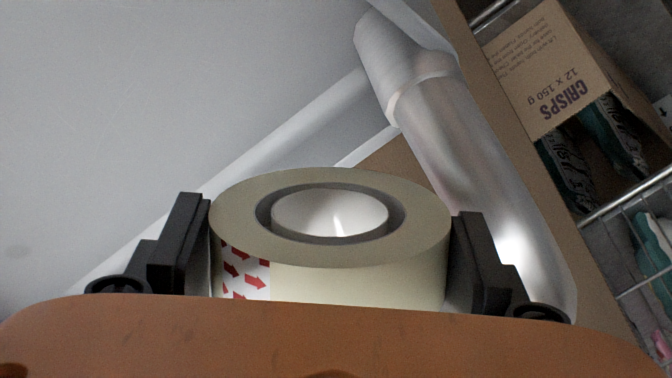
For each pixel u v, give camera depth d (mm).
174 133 259
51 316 117
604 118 1337
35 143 245
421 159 226
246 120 264
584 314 786
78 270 304
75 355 108
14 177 254
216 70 242
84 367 106
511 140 968
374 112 257
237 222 186
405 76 224
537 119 1249
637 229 1098
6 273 292
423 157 225
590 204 1380
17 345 110
